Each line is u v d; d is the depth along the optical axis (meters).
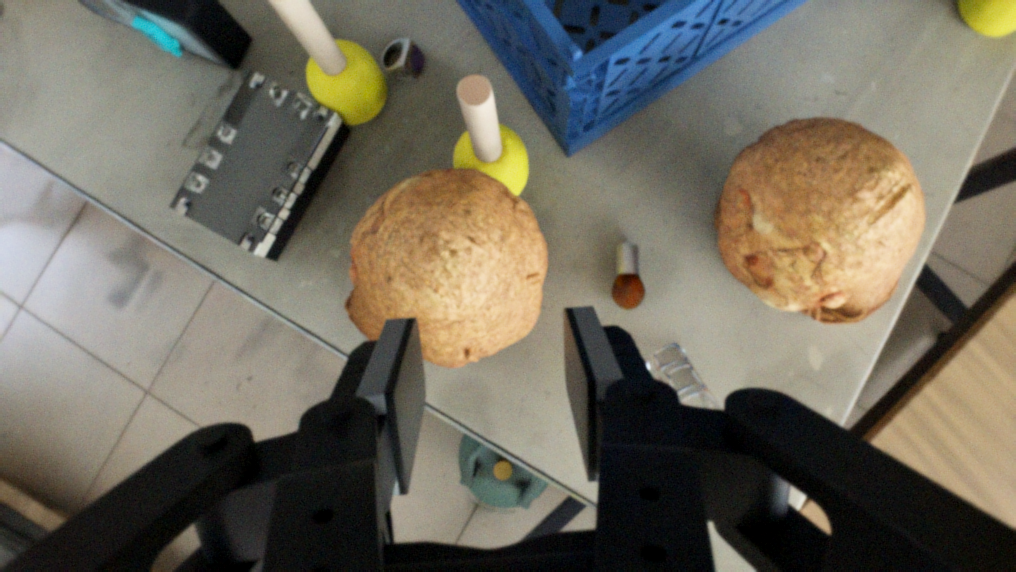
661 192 0.423
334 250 0.426
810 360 0.405
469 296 0.308
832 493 0.075
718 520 0.095
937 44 0.428
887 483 0.074
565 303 0.416
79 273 1.418
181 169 0.438
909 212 0.306
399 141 0.434
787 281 0.329
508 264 0.319
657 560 0.061
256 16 0.450
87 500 1.354
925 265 1.212
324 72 0.388
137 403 1.376
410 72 0.428
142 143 0.441
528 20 0.331
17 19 0.458
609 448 0.076
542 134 0.431
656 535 0.062
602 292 0.416
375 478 0.074
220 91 0.444
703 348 0.409
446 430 1.344
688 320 0.412
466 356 0.339
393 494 0.111
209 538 0.089
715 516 0.095
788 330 0.408
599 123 0.399
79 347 1.397
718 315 0.411
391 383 0.107
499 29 0.396
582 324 0.127
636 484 0.069
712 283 0.414
